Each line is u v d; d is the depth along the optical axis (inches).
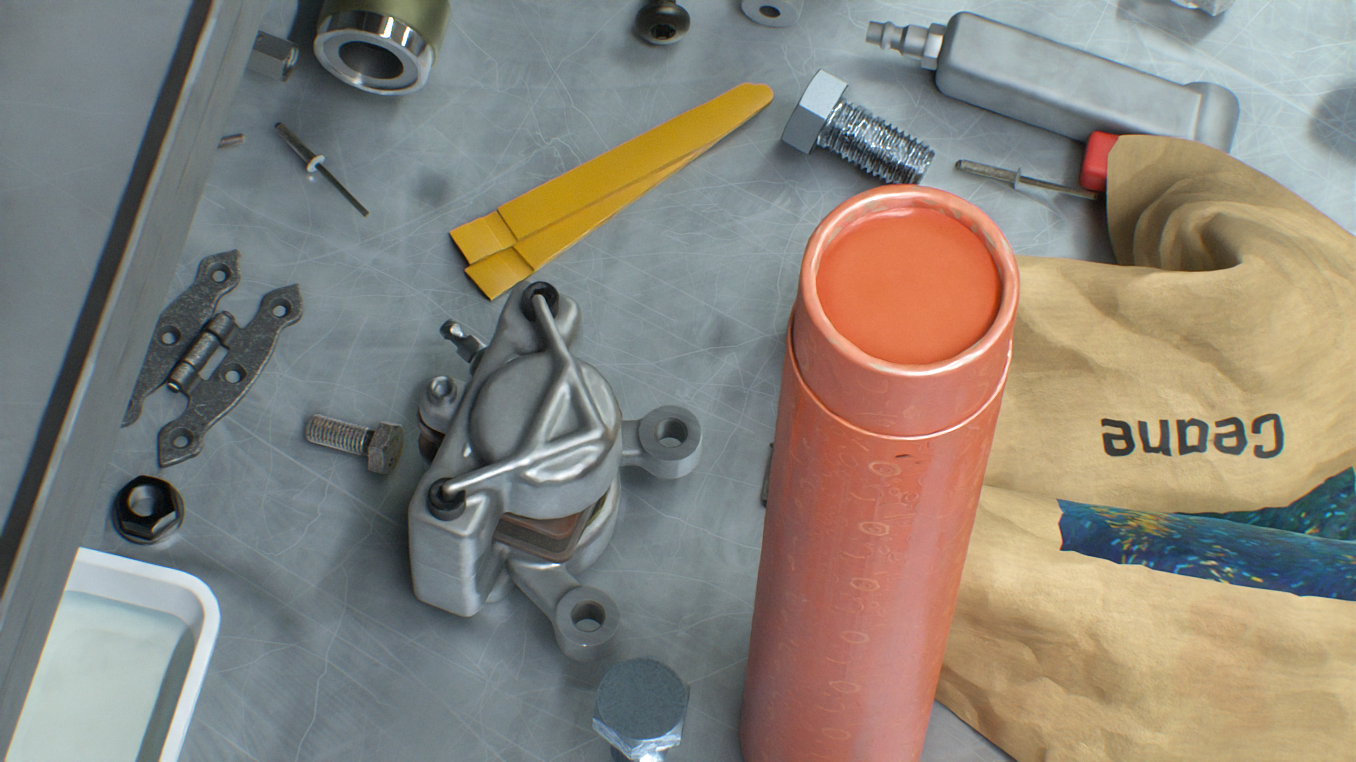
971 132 56.63
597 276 55.40
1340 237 54.56
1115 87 55.94
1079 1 57.67
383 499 53.77
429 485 50.58
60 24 41.33
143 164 40.62
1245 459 52.85
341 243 55.50
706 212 55.91
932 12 57.50
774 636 47.91
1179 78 57.14
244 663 52.64
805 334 41.53
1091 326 52.44
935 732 52.53
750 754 51.70
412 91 55.74
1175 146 55.45
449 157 56.17
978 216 41.66
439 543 50.73
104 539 53.37
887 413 41.57
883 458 42.38
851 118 55.64
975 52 56.12
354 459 54.02
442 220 55.71
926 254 41.70
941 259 41.68
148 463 53.90
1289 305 52.37
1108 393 52.96
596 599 52.11
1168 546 50.66
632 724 50.66
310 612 53.00
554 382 50.86
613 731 50.62
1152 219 54.41
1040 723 51.69
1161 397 52.77
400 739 52.24
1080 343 52.67
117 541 53.37
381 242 55.53
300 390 54.46
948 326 41.33
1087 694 51.04
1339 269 53.71
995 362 41.48
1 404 39.36
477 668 52.72
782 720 49.64
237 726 52.25
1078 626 50.23
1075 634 50.34
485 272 55.22
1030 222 56.01
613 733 50.68
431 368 54.68
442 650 52.82
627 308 55.19
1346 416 53.54
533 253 55.38
